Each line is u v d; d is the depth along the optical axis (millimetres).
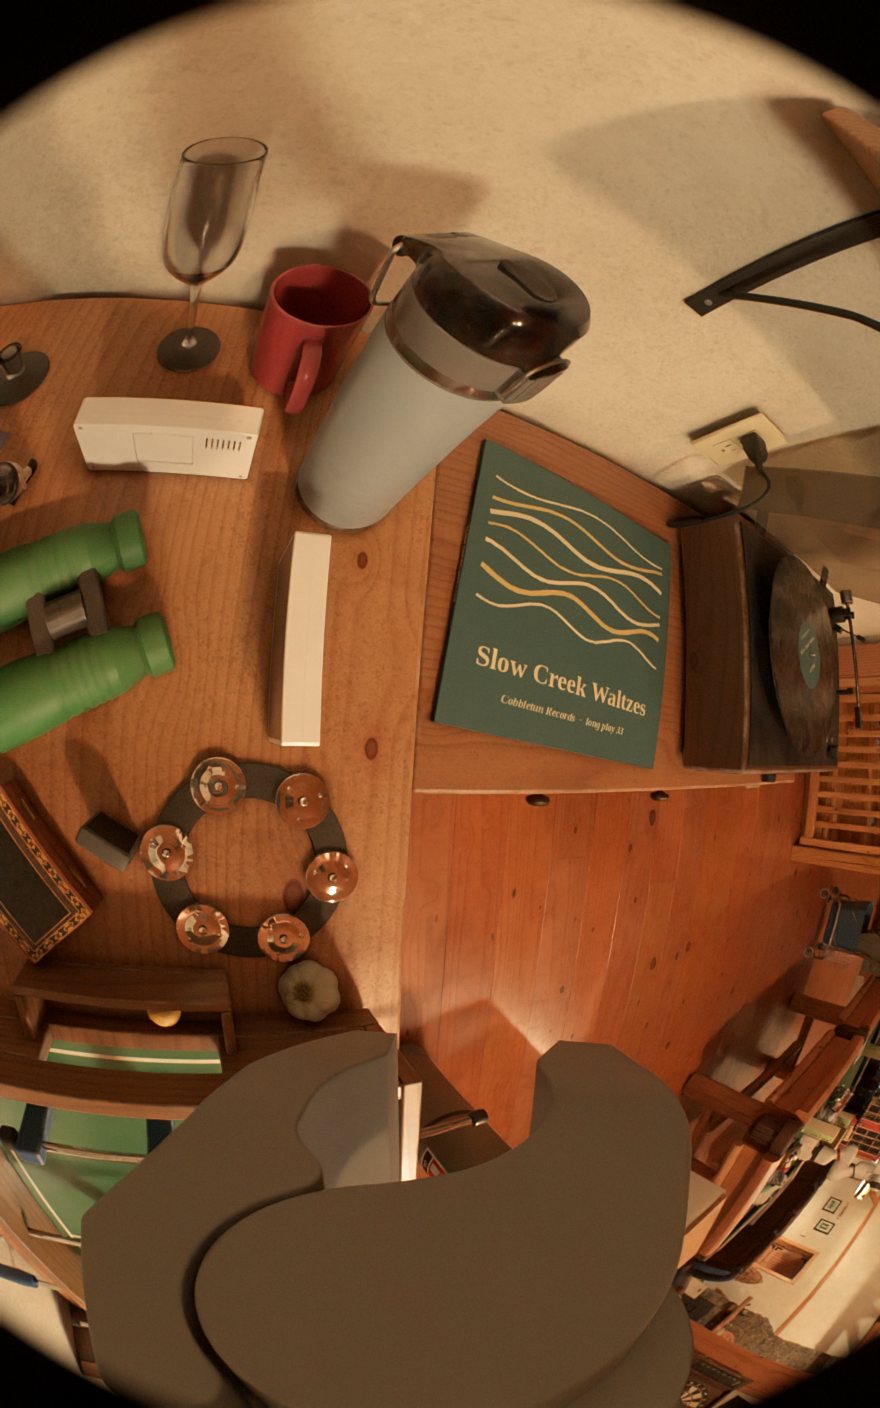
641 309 315
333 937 363
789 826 2220
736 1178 1170
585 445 581
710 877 1820
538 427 527
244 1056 265
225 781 322
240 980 326
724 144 101
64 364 242
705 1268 1911
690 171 140
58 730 270
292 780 346
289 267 285
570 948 1447
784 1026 2573
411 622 396
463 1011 1266
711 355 351
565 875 1428
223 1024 263
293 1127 53
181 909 306
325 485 297
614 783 571
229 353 314
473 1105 1286
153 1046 258
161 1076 216
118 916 285
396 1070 112
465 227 247
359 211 226
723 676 565
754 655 541
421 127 140
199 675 321
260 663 341
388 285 320
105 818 276
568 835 1431
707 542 587
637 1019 1641
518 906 1348
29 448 241
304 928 346
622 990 1582
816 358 292
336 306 301
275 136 132
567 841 1429
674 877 1692
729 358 346
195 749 319
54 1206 165
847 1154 1150
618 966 1562
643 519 608
